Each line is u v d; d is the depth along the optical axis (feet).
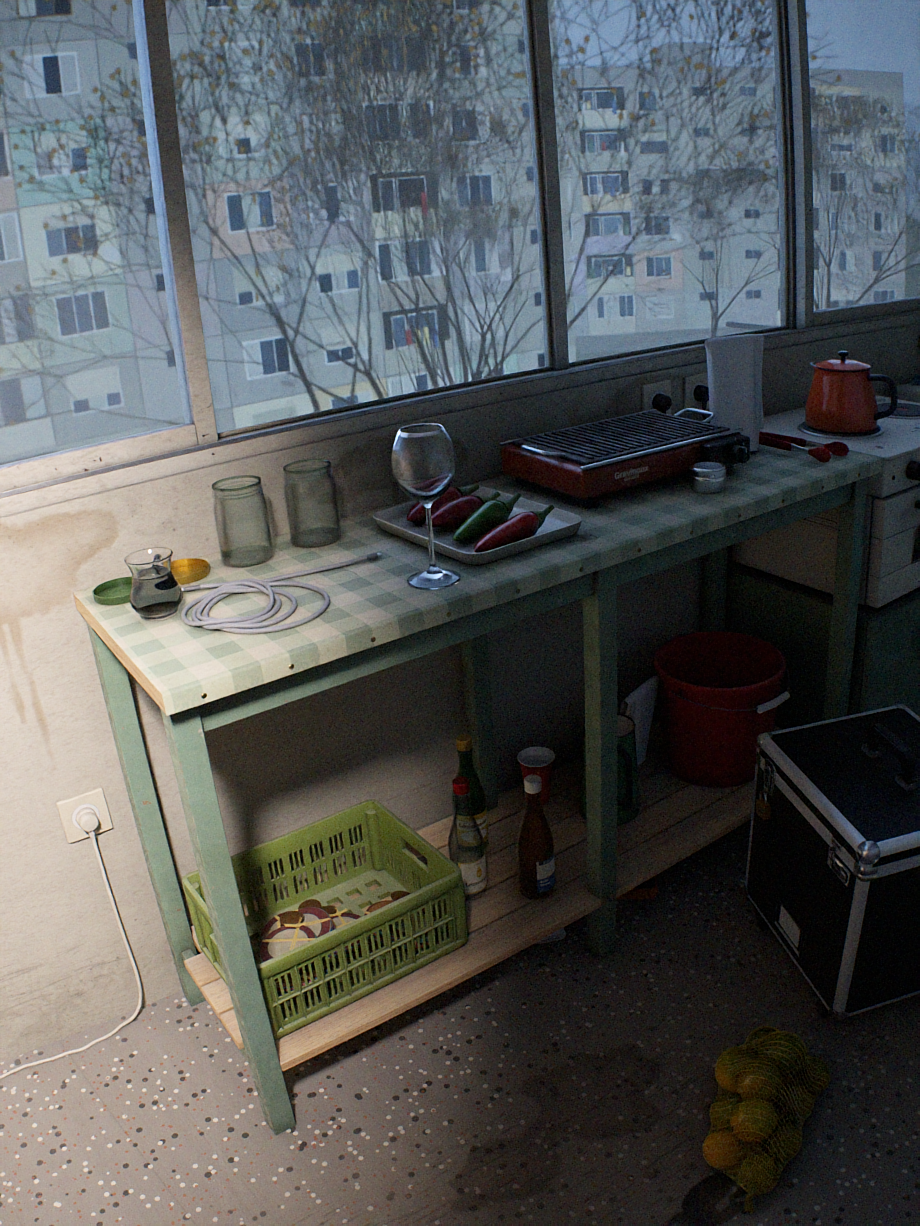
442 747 6.782
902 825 4.913
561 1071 5.312
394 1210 4.519
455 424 6.126
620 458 5.599
